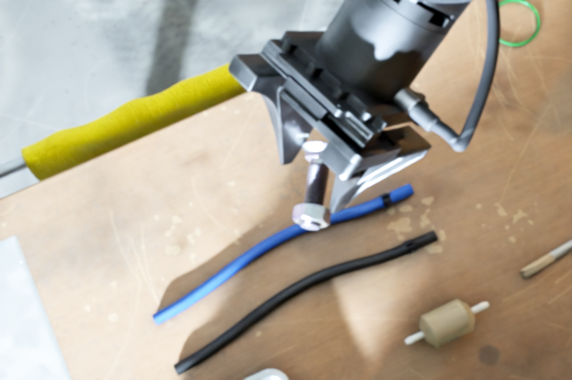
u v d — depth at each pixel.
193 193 0.759
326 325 0.730
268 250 0.740
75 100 1.731
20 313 0.736
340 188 0.474
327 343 0.726
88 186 0.762
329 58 0.424
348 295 0.736
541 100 0.774
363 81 0.419
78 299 0.738
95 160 0.767
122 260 0.746
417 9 0.397
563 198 0.753
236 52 1.751
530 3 0.796
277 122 0.485
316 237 0.748
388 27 0.403
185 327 0.731
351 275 0.740
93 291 0.740
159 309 0.735
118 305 0.737
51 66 1.749
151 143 0.770
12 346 0.730
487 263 0.740
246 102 0.778
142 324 0.733
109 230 0.752
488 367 0.720
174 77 1.740
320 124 0.407
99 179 0.763
